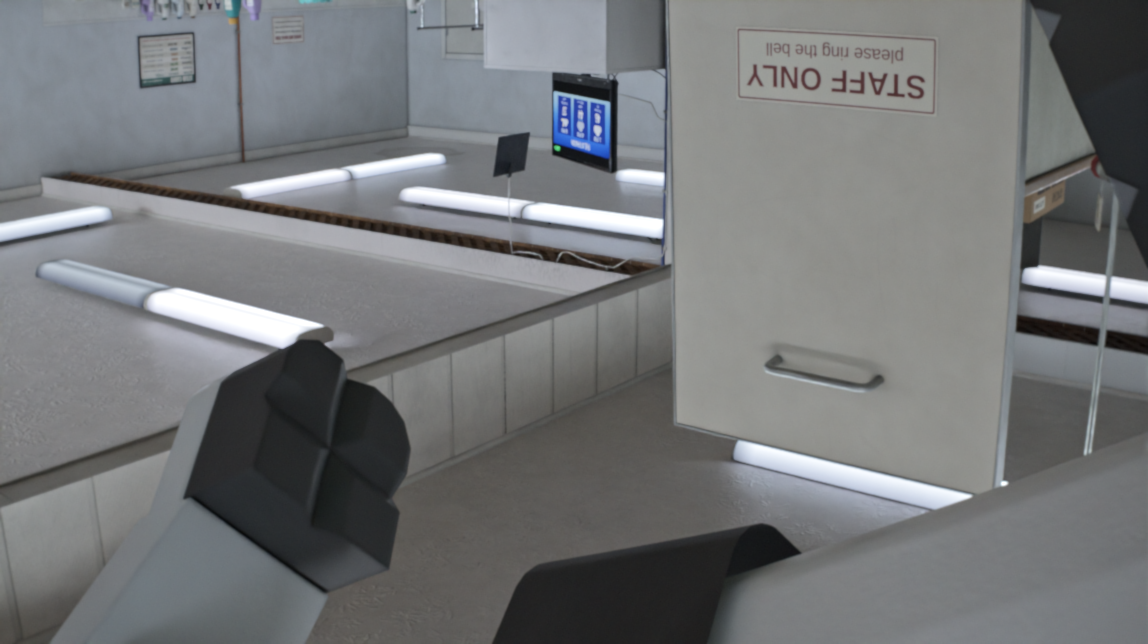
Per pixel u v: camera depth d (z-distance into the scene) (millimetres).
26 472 4158
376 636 3327
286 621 111
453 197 9020
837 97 1403
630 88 11668
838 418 1520
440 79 13107
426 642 3302
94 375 5254
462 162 11579
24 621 3171
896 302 1429
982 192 1327
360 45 12748
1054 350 5469
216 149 11462
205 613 105
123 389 5075
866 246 1433
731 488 4353
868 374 1477
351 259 7527
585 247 7875
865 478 4284
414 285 6883
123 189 9425
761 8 1430
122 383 5153
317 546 109
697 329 1615
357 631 3351
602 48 5680
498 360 4720
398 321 6153
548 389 5012
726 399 1617
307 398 111
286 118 12104
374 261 7472
